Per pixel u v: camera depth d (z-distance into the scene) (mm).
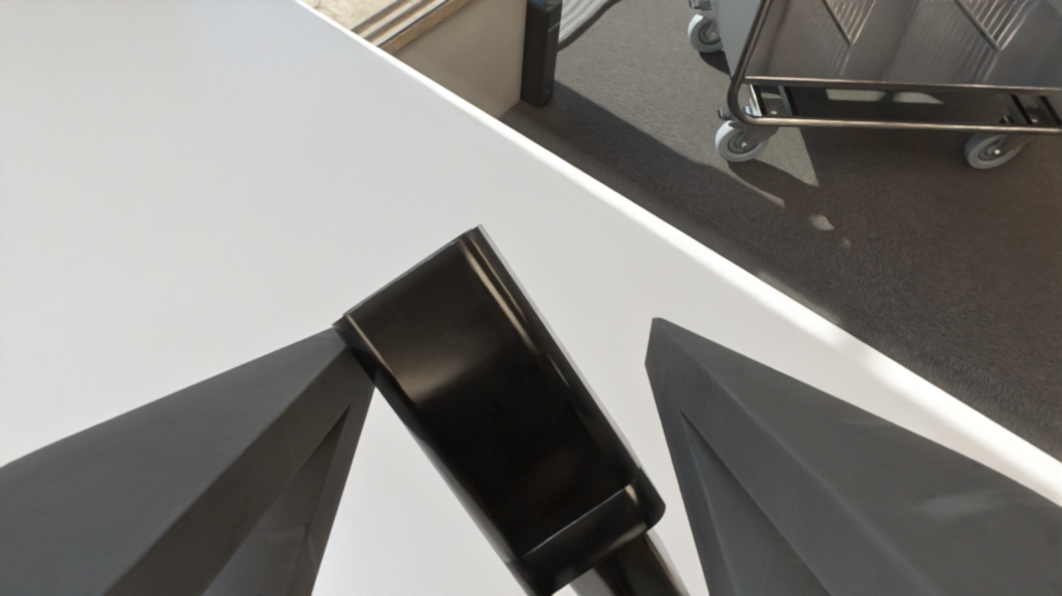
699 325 504
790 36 1740
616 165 1860
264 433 75
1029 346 1638
